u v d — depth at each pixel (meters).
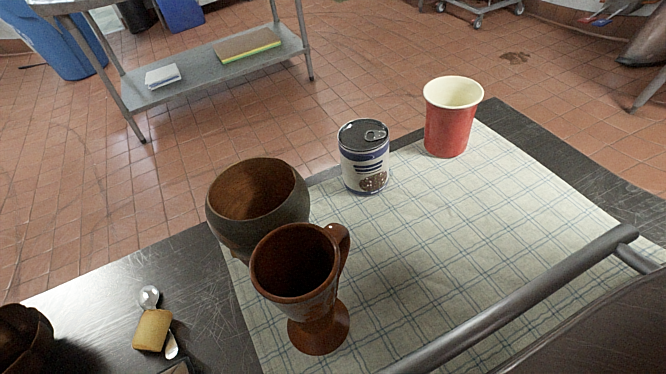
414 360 0.228
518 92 2.186
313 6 3.641
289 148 2.108
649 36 2.111
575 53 2.422
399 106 2.245
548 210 0.492
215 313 0.455
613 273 0.416
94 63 1.892
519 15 2.931
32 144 2.562
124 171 2.170
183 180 2.034
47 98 3.075
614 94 2.056
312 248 0.358
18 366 0.383
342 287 0.454
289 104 2.431
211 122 2.405
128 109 2.176
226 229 0.370
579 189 0.510
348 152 0.491
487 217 0.498
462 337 0.233
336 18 3.337
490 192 0.528
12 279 1.705
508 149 0.584
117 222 1.875
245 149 2.155
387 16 3.220
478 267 0.449
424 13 3.176
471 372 0.368
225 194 0.448
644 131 1.815
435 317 0.413
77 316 0.476
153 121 2.522
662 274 0.154
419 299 0.431
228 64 2.397
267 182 0.470
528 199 0.510
